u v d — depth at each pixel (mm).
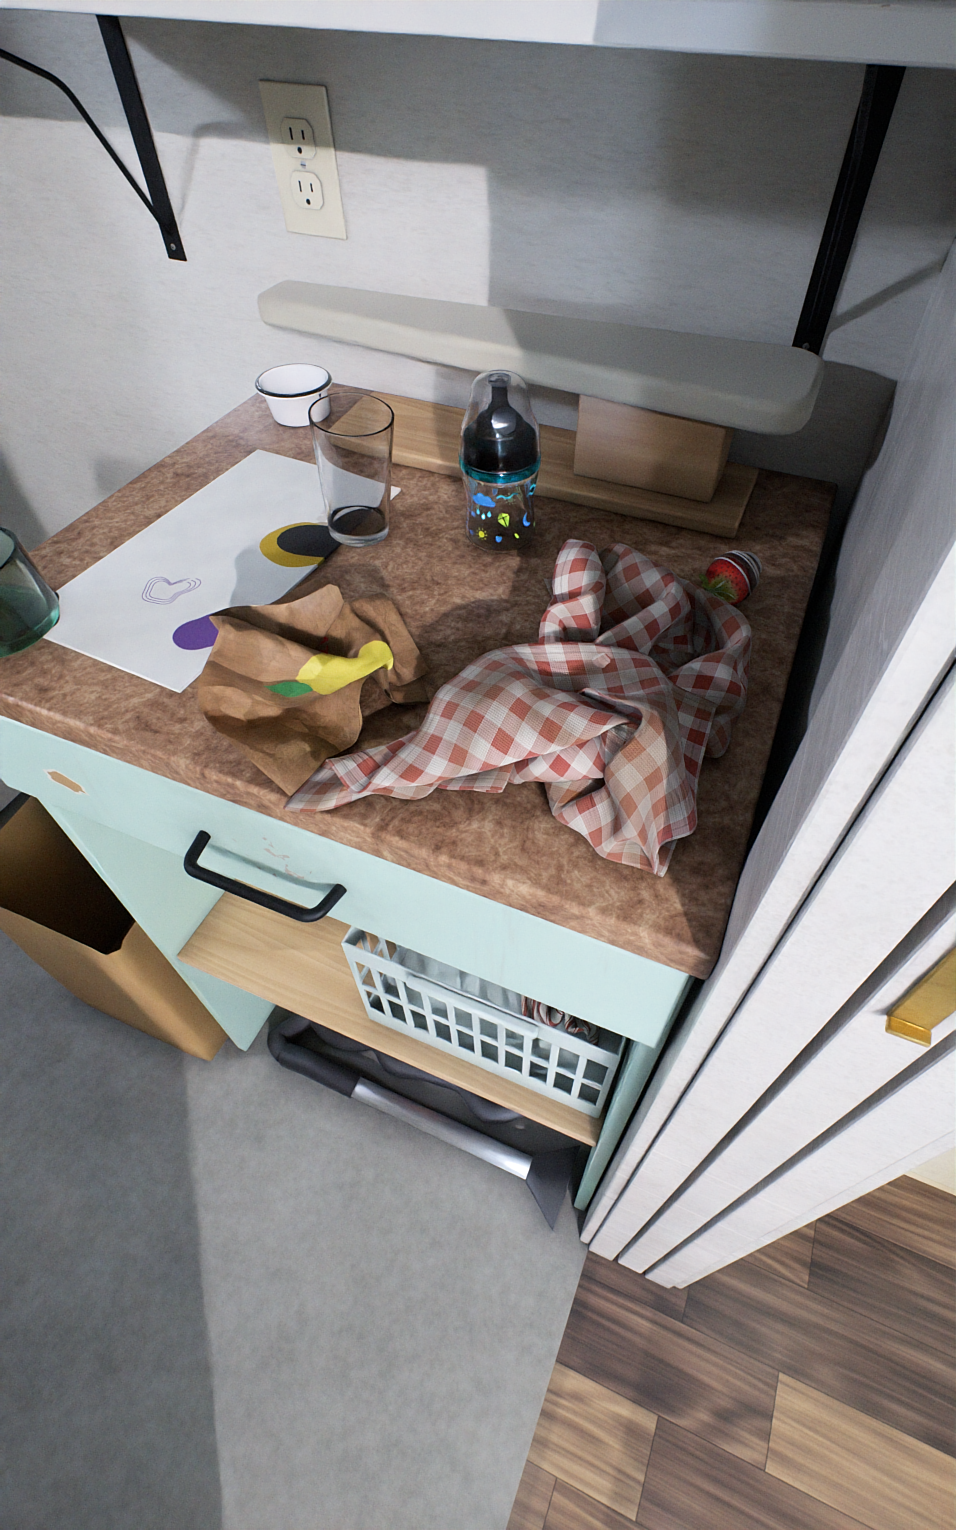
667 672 528
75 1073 1226
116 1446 935
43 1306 1027
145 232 814
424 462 718
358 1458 929
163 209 783
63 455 1133
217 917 1012
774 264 613
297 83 651
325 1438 941
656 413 623
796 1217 584
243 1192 1116
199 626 570
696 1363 989
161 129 728
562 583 522
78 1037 1264
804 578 616
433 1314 1022
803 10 327
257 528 656
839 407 670
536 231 664
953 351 383
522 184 642
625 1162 685
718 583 567
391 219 704
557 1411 958
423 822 457
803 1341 1004
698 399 576
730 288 637
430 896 487
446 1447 936
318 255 757
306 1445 936
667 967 433
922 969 293
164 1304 1028
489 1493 909
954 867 247
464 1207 1104
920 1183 1126
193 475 719
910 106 517
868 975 311
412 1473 920
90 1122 1178
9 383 1067
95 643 558
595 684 476
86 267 876
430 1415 955
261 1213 1099
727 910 419
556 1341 1004
